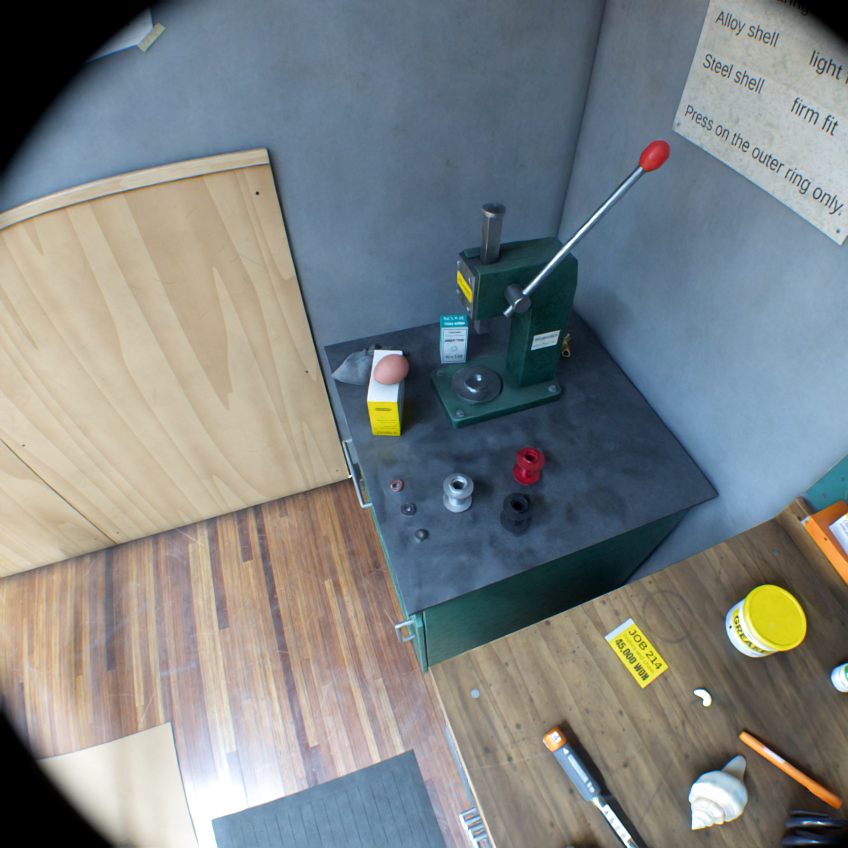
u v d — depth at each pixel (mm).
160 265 974
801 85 595
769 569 796
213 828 1160
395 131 965
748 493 947
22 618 1432
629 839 538
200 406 1319
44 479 1270
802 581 785
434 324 1270
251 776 1258
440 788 1286
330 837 1182
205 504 1661
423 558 874
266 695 1397
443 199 1133
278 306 1177
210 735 1310
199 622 1508
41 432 1150
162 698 1355
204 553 1654
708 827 560
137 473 1413
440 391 1086
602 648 703
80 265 894
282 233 1036
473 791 581
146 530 1640
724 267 852
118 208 848
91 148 749
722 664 695
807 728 639
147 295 1011
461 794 1280
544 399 1102
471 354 1210
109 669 1383
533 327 962
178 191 876
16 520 1336
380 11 774
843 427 714
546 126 1077
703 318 938
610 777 597
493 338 1253
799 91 602
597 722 640
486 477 990
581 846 546
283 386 1386
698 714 650
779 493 872
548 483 992
